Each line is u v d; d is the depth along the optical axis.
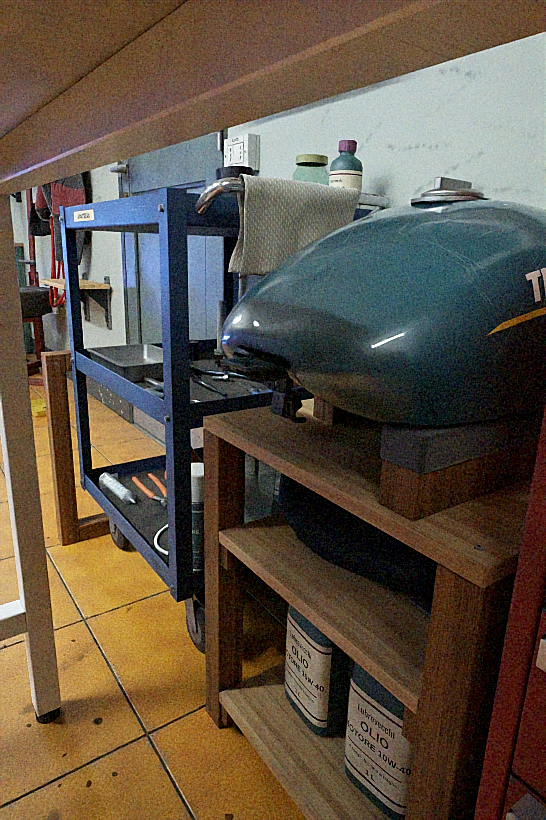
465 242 0.491
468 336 0.451
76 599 1.197
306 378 0.471
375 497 0.532
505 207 0.542
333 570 0.693
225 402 0.908
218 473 0.760
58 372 1.292
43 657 0.852
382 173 1.041
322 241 0.602
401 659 0.544
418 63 0.168
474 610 0.429
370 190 1.072
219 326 1.445
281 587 0.663
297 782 0.720
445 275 0.466
